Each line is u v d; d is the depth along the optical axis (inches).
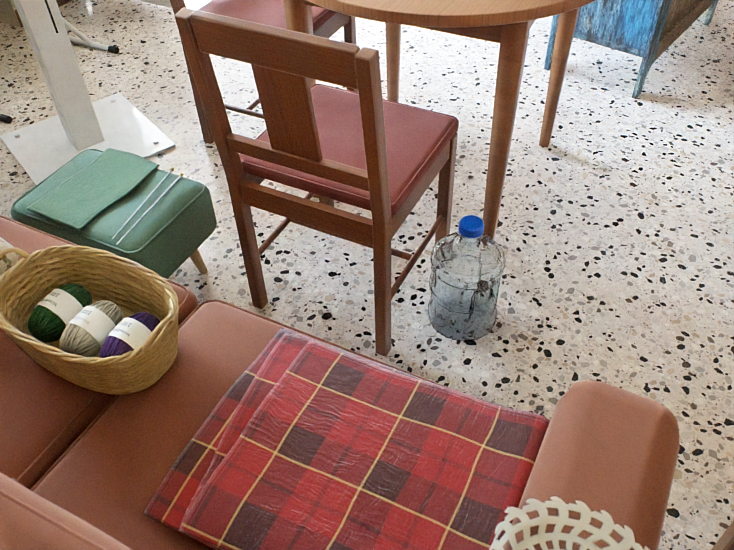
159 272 68.02
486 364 69.14
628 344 70.48
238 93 107.45
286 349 47.45
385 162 53.19
